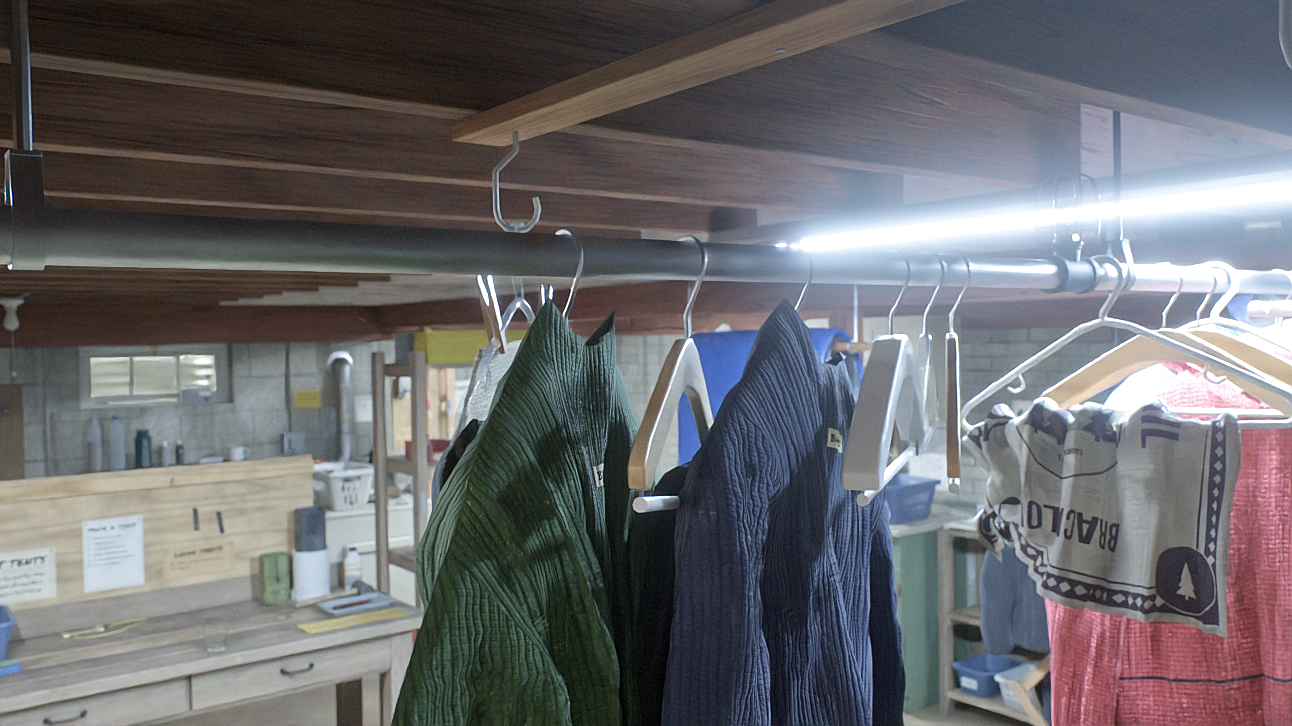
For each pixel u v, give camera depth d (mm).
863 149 1394
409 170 1429
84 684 3147
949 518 5184
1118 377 1527
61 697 3110
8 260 577
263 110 1308
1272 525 1443
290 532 4213
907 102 1450
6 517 3611
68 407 5553
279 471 4165
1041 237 3823
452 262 735
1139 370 1507
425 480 4079
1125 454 1263
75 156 1539
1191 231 2250
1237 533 1485
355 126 1382
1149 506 1228
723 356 3560
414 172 1434
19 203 572
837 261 976
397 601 4065
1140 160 1846
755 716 732
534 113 964
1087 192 1588
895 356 988
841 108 1367
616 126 1144
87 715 3207
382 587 4380
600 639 653
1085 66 977
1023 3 914
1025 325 4940
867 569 1053
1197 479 1217
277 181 1720
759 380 839
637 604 930
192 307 5926
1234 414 1183
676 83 860
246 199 1690
